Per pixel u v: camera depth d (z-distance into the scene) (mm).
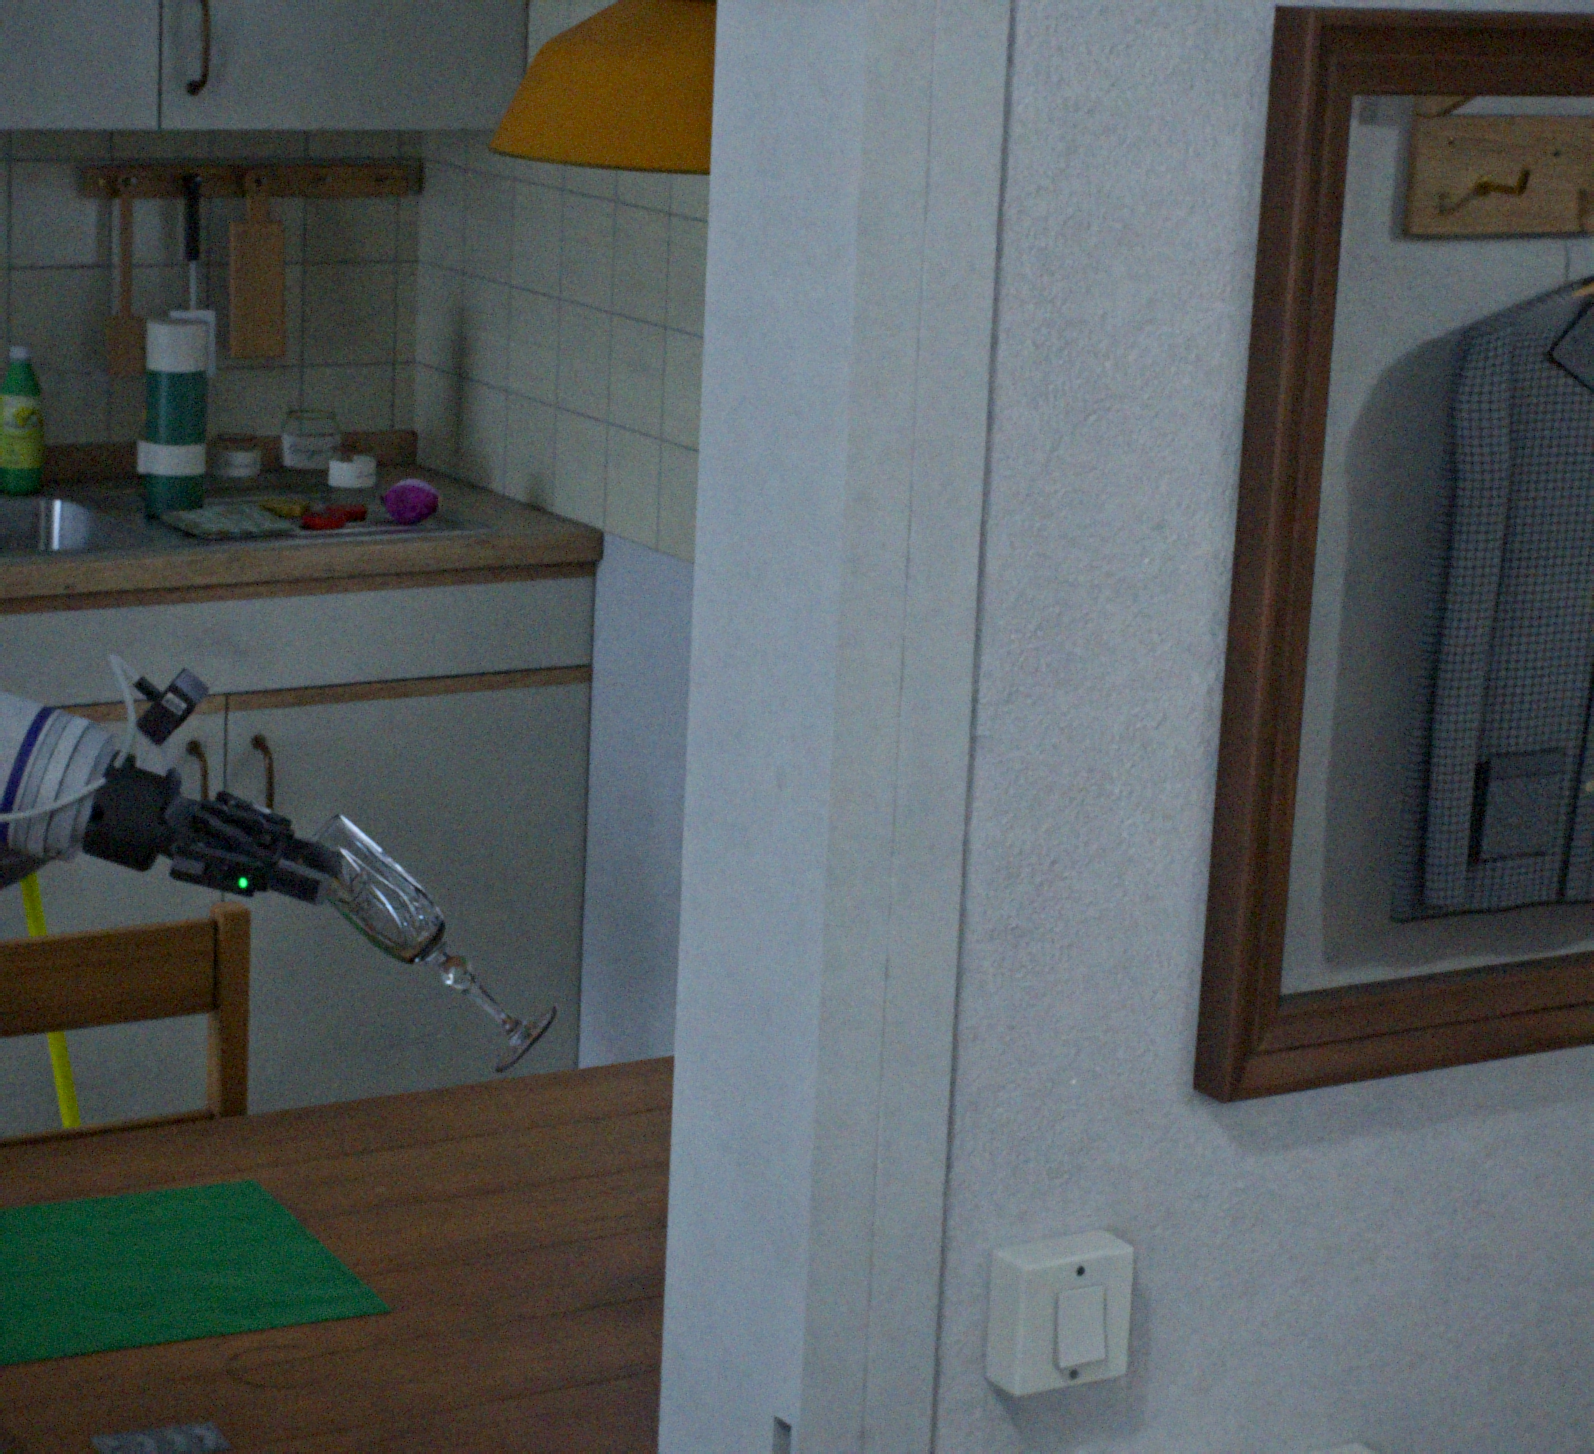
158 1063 5365
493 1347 3014
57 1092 4954
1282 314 2085
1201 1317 2239
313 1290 3108
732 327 2071
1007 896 2108
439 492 5795
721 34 2060
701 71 2972
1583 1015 2313
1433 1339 2338
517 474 5754
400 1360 2980
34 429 5589
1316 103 2067
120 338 5705
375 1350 2997
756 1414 2126
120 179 5660
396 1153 3432
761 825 2080
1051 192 2035
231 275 5771
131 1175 3346
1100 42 2033
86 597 5177
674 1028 5474
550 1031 5683
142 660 5238
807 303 2007
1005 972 2117
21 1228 3209
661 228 5354
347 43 5492
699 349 5290
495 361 5789
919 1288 2113
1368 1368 2315
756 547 2065
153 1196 3297
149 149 5721
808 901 2045
